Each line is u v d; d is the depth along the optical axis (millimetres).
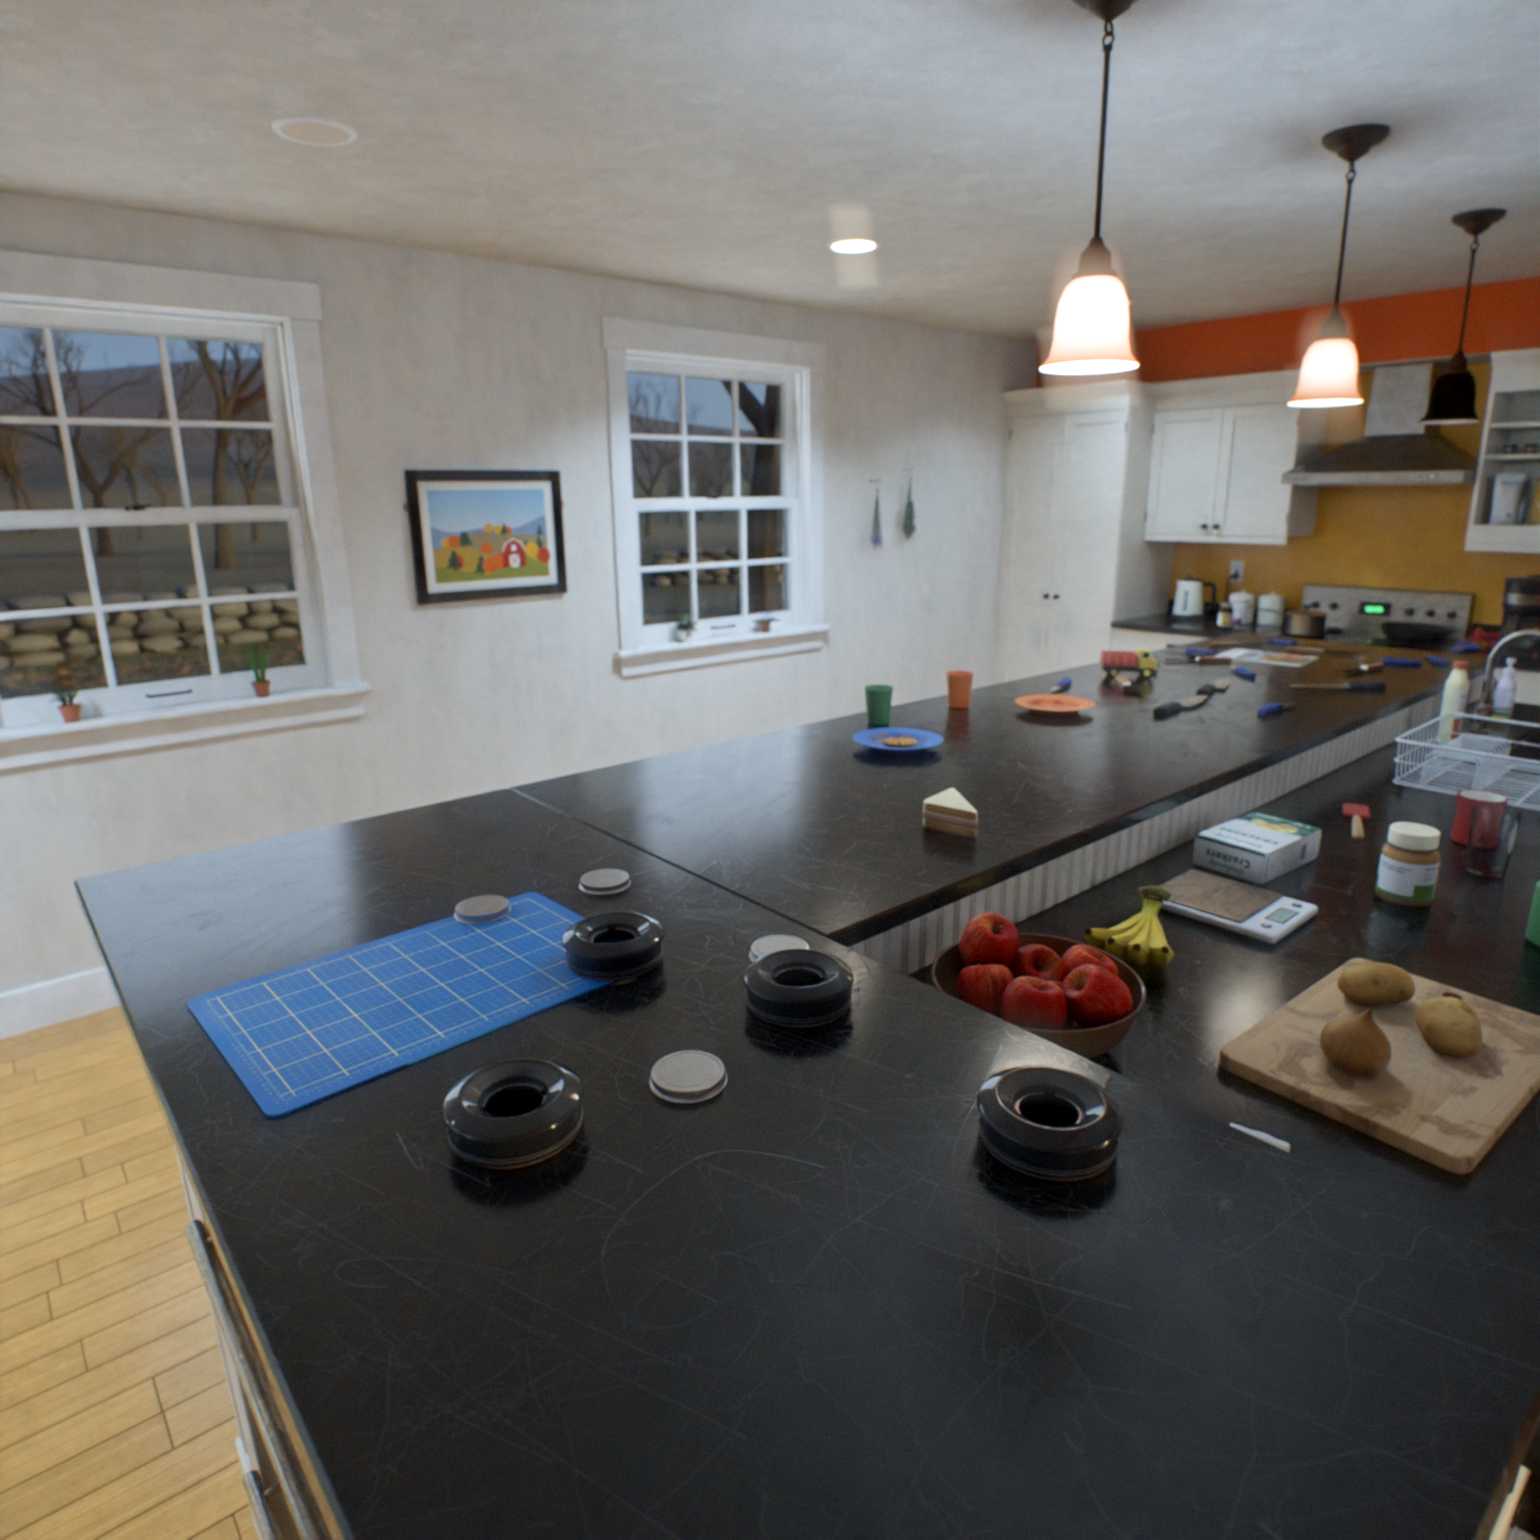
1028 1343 631
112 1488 1576
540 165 2513
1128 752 2085
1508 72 1965
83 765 2975
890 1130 850
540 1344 635
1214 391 4895
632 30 1789
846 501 4867
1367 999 1235
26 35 1729
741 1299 670
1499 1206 920
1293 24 1774
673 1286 682
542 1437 570
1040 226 3148
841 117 2223
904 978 1119
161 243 2843
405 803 3680
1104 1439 563
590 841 1584
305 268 3106
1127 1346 626
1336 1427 566
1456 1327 633
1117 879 1735
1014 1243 717
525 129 2264
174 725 3105
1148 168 2584
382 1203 766
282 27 1740
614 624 4128
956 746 2154
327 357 3202
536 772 4022
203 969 1159
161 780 3125
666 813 1721
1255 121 2250
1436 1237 712
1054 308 4544
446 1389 602
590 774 1972
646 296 3923
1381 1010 1241
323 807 3482
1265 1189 767
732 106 2152
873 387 4836
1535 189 2735
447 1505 530
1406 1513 515
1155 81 2031
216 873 1464
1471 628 4531
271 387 3185
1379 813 2068
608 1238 728
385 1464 554
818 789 1850
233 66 1890
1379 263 3650
